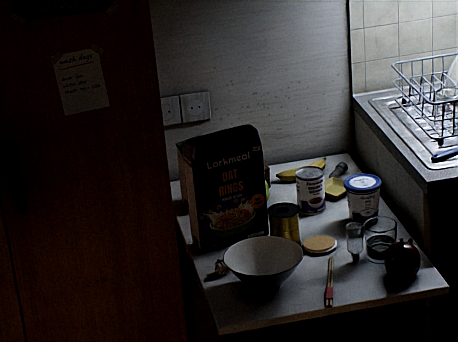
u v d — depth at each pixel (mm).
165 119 3311
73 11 2504
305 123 3420
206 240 2968
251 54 3298
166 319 2858
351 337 3676
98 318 2817
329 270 2846
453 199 3631
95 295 2790
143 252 2771
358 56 3360
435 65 3423
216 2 3216
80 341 2831
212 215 2948
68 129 2608
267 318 2684
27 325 2783
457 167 2928
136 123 2637
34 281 2741
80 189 2672
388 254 2777
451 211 3647
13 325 2775
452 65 3264
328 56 3351
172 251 2787
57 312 2786
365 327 3706
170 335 2879
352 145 3482
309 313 2699
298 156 3458
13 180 2629
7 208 2653
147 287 2811
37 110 2576
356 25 3320
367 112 3290
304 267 2878
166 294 2830
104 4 2512
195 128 3352
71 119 2601
